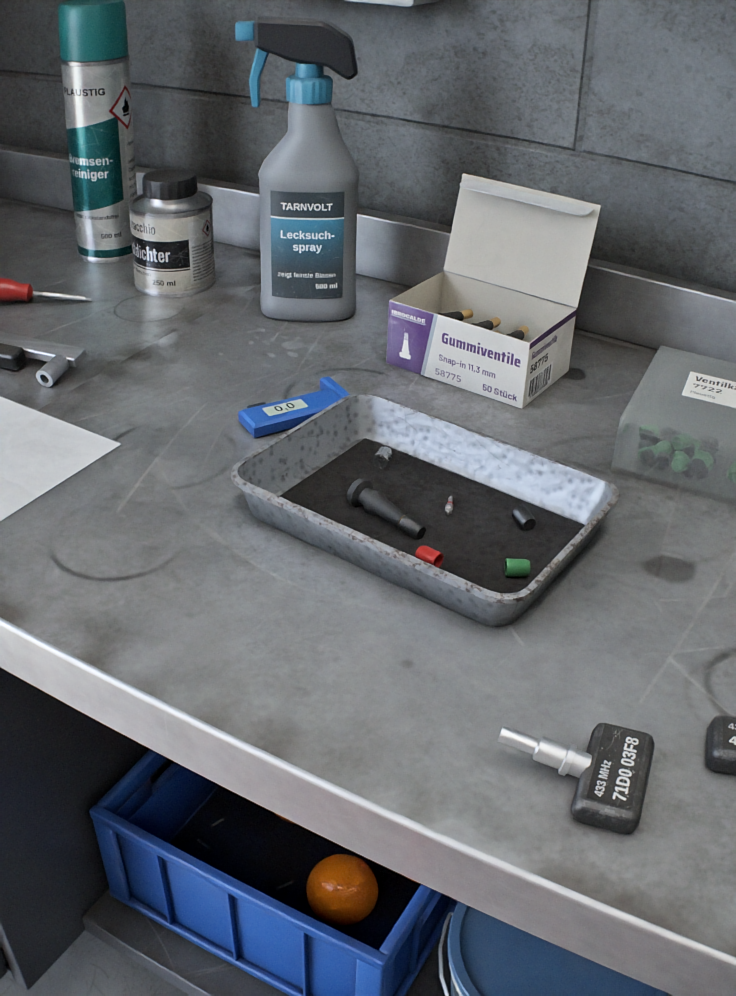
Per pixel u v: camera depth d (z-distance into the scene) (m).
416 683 0.502
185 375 0.771
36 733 0.959
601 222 0.846
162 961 1.082
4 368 0.776
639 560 0.592
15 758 0.940
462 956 0.903
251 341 0.824
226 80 0.965
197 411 0.725
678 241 0.820
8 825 0.957
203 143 1.016
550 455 0.688
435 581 0.539
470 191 0.793
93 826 1.095
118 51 0.870
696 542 0.608
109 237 0.955
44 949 1.074
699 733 0.476
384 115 0.900
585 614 0.550
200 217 0.872
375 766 0.456
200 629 0.531
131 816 1.116
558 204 0.748
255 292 0.910
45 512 0.615
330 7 0.872
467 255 0.807
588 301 0.845
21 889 1.005
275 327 0.847
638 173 0.809
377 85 0.888
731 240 0.796
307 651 0.520
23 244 1.012
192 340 0.823
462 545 0.595
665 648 0.527
